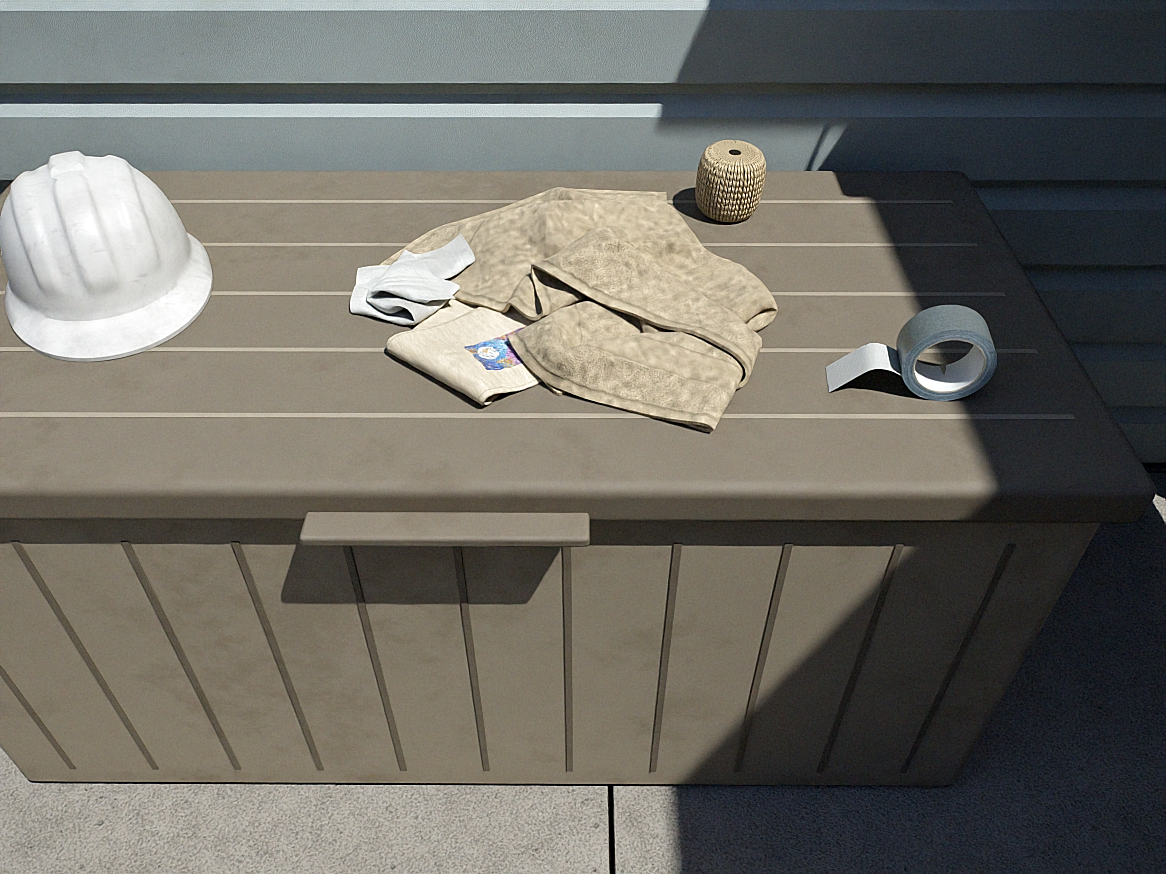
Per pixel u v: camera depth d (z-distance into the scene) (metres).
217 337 0.933
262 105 1.173
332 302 0.976
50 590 0.911
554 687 1.021
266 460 0.807
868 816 1.155
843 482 0.787
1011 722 1.246
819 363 0.901
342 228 1.082
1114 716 1.252
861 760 1.124
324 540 0.782
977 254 1.038
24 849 1.128
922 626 0.941
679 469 0.798
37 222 0.885
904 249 1.046
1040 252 1.299
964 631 0.947
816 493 0.786
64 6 1.089
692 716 1.059
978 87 1.160
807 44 1.110
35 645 0.973
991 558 0.869
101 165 0.943
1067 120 1.171
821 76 1.135
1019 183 1.247
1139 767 1.200
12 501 0.796
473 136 1.190
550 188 1.148
